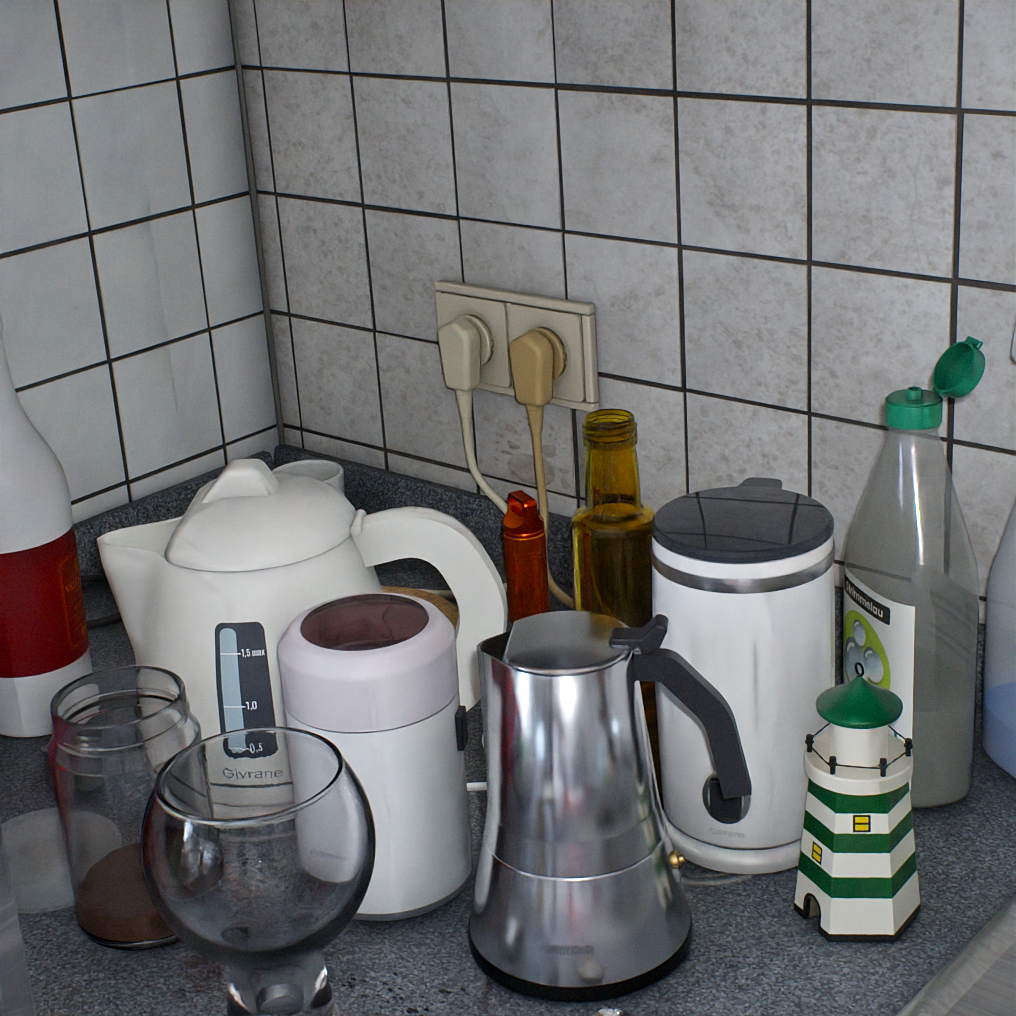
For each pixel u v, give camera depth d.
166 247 1.435
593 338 1.286
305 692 0.914
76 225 1.366
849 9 1.074
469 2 1.270
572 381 1.304
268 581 1.009
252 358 1.526
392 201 1.385
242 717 1.020
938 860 0.981
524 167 1.284
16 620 1.146
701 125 1.172
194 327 1.472
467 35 1.281
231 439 1.526
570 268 1.285
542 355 1.286
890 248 1.107
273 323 1.528
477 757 1.120
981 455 1.111
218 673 1.016
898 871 0.911
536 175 1.279
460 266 1.359
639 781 0.875
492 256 1.332
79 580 1.181
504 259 1.325
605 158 1.234
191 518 1.027
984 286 1.074
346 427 1.507
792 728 0.949
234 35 1.441
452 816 0.954
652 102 1.193
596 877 0.870
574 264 1.282
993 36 1.019
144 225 1.414
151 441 1.461
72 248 1.367
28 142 1.321
